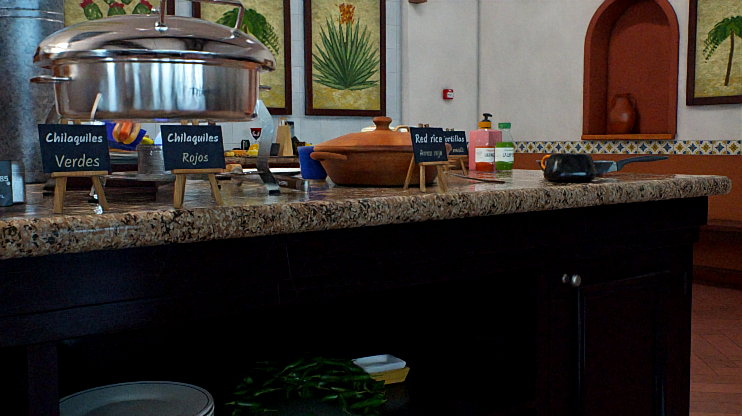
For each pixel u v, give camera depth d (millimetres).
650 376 2050
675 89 5916
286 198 1381
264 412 1602
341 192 1532
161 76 1321
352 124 6731
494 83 7319
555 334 1806
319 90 6478
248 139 6130
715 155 5729
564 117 6730
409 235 1487
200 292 1245
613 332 1942
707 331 4302
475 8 7396
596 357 1905
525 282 1783
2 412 1221
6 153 1895
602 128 6641
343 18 6582
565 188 1700
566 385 1841
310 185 1779
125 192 1568
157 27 1312
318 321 1966
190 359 1760
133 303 1180
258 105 1505
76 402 1394
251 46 1397
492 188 1629
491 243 1625
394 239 1465
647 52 6347
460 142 2219
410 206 1425
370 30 6760
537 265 1737
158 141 5687
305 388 1602
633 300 1985
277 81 6231
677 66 5901
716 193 2072
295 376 1605
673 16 5898
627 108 6330
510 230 1657
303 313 1937
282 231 1270
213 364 1796
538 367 1778
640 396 2028
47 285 1090
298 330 1931
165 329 1720
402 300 2117
